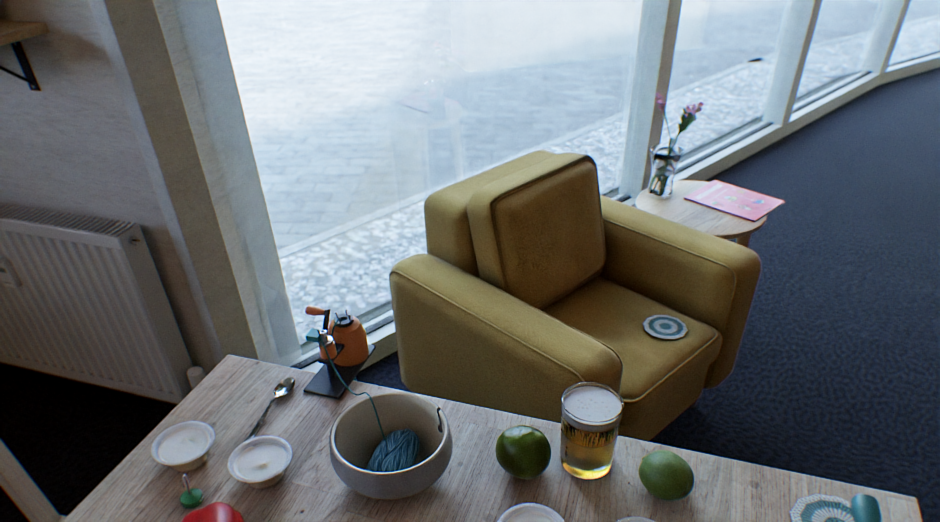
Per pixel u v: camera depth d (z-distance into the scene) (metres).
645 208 2.004
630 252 1.789
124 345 1.782
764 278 2.543
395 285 1.648
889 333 2.246
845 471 1.772
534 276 1.618
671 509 0.856
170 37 1.378
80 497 1.774
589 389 0.884
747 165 3.401
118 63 1.331
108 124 1.468
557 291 1.692
